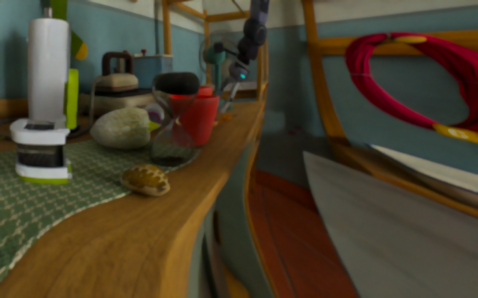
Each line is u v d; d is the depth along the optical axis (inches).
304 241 39.50
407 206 13.70
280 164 48.81
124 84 29.35
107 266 4.50
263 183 50.89
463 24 38.95
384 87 40.85
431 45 36.22
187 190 8.57
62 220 6.37
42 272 4.45
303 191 46.34
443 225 13.16
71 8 36.45
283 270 34.56
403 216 12.83
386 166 36.73
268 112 53.64
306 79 46.26
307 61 46.35
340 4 43.86
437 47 36.01
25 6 30.83
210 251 8.99
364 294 8.74
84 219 6.64
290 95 48.67
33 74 21.92
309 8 44.89
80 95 31.62
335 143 41.47
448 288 10.14
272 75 54.51
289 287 33.15
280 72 52.05
